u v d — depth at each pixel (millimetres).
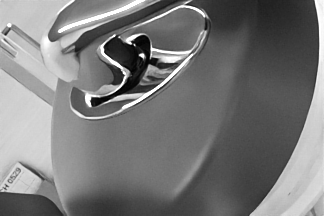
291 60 113
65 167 155
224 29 114
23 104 2039
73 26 115
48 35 123
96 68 128
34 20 4393
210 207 121
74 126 155
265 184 121
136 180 129
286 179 132
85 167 147
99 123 145
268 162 118
